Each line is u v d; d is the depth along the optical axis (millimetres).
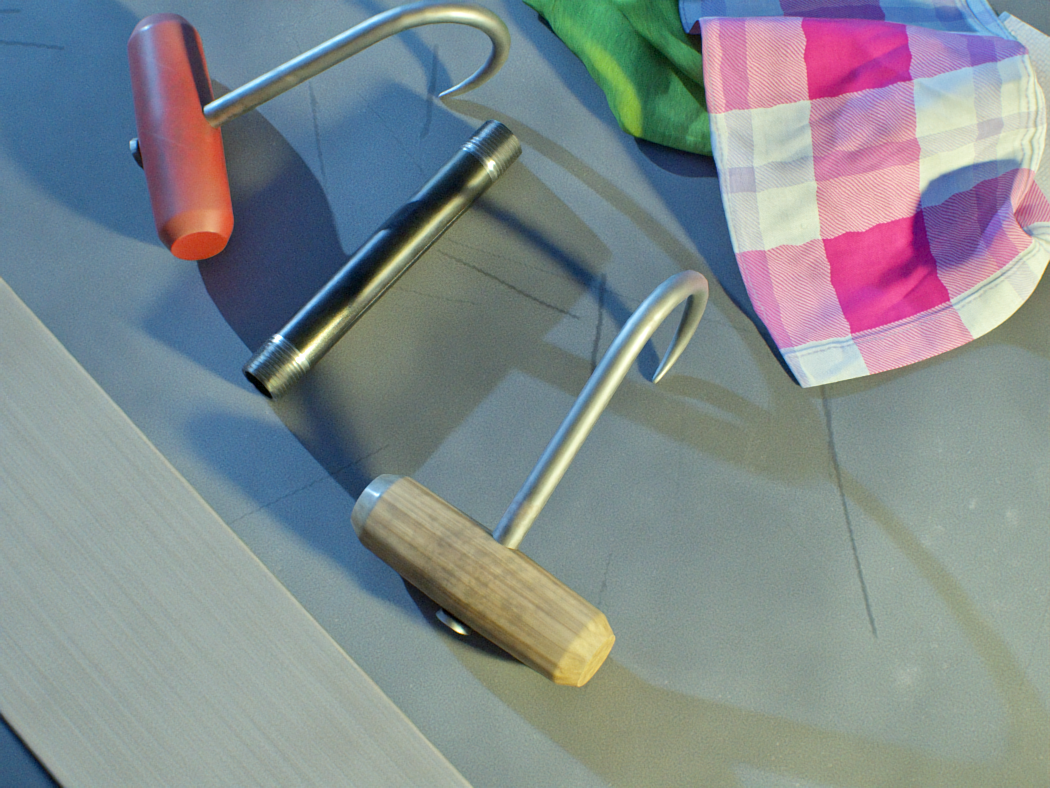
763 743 893
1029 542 921
